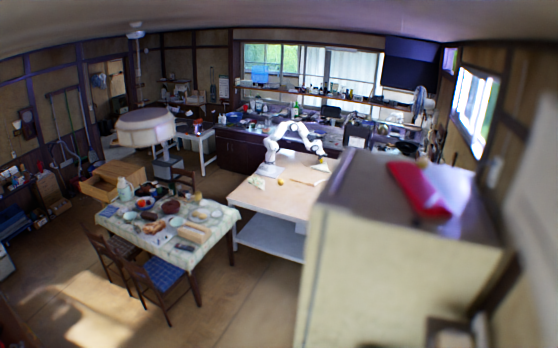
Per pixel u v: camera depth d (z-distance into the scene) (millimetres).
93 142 4385
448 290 880
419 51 3199
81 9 710
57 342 1735
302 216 2580
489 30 874
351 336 1191
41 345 1409
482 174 1227
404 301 978
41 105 3240
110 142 5787
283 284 2765
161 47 5339
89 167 4264
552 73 613
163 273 2172
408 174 1136
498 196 982
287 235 3124
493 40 1164
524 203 505
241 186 3013
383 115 5723
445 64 2844
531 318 508
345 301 1095
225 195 4230
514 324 582
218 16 1861
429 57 3180
